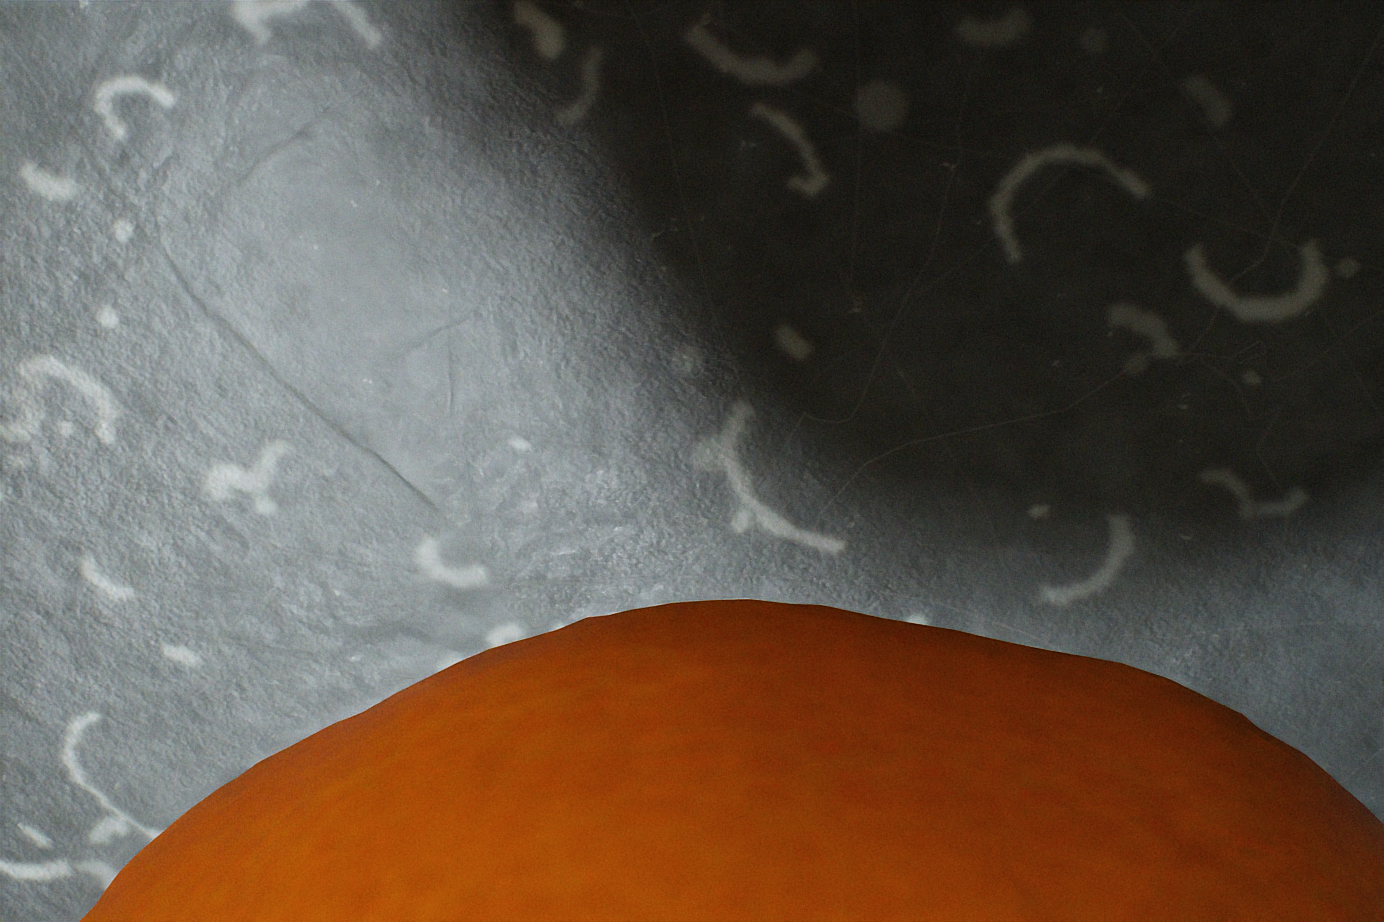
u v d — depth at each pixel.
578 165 0.110
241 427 0.120
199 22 0.108
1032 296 0.112
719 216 0.111
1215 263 0.111
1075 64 0.106
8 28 0.109
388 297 0.115
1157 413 0.115
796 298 0.114
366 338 0.117
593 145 0.110
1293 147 0.107
